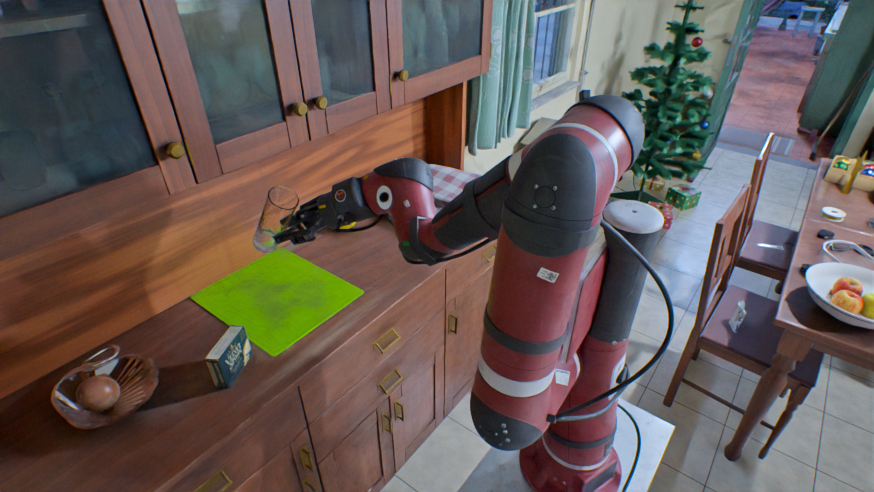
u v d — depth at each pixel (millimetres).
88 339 1173
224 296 1352
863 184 2192
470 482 1009
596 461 937
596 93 3426
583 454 922
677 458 1949
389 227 1662
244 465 1099
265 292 1369
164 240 1240
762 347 1828
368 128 1688
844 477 1894
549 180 503
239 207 1383
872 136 3758
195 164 966
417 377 1640
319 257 1514
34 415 1035
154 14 819
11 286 1011
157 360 1164
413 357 1567
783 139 4700
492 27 1768
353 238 1603
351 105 1242
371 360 1373
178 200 1233
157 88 863
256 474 1144
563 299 569
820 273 1599
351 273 1451
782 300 1567
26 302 1042
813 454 1972
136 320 1254
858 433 2055
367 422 1476
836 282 1546
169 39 851
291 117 1109
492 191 731
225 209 1350
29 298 1044
